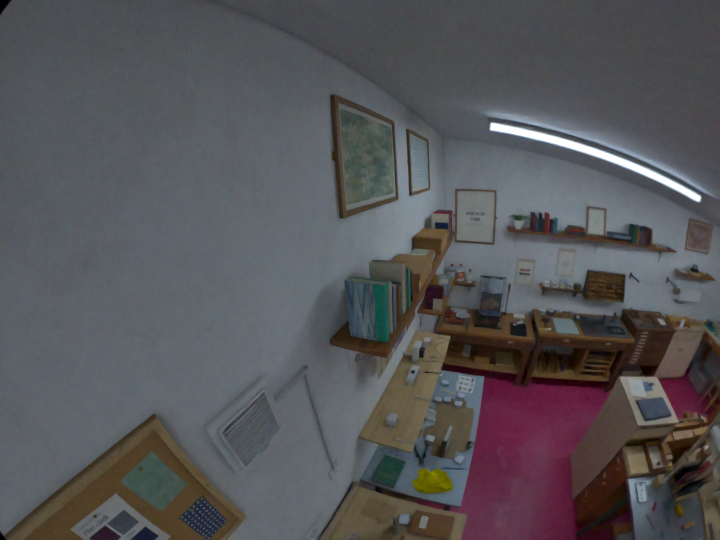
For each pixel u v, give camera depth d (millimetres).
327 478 986
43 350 171
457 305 3523
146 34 224
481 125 1717
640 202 2008
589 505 1057
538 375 2761
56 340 195
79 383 222
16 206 124
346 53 702
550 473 1688
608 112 623
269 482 639
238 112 474
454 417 1790
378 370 1199
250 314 590
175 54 295
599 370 2425
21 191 128
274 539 625
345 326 1014
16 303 134
